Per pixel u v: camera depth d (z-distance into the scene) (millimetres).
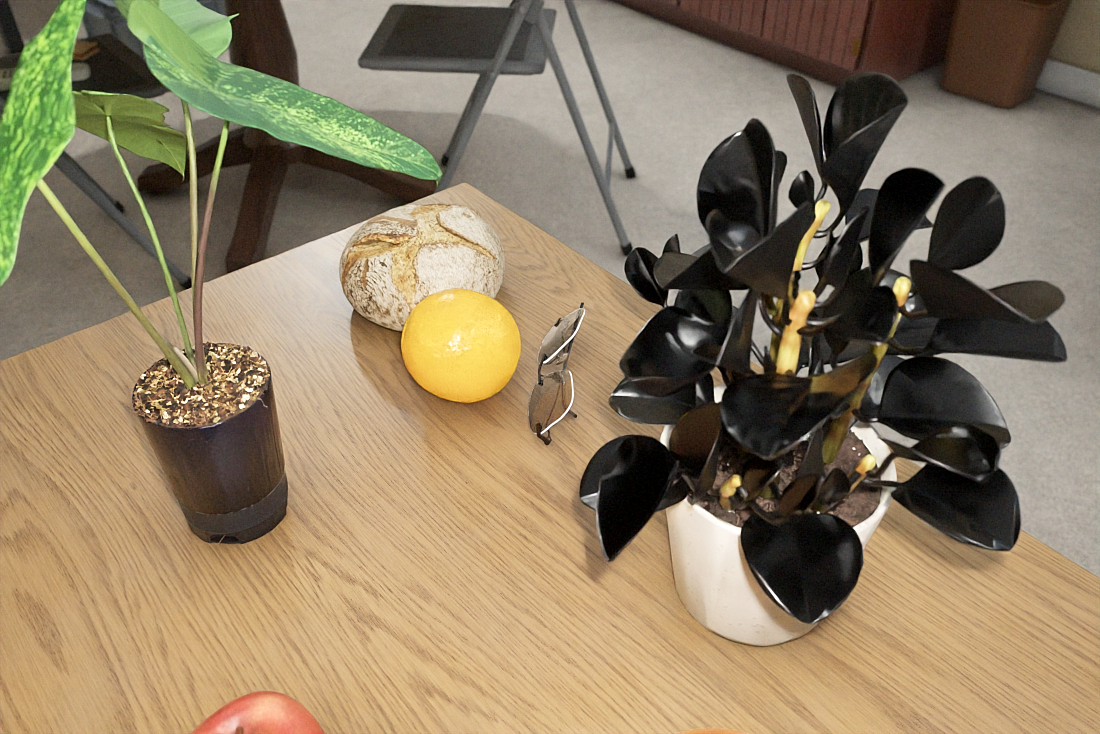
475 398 658
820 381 373
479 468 633
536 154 2591
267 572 567
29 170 358
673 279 443
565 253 835
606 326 753
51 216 2337
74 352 728
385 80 2970
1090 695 506
